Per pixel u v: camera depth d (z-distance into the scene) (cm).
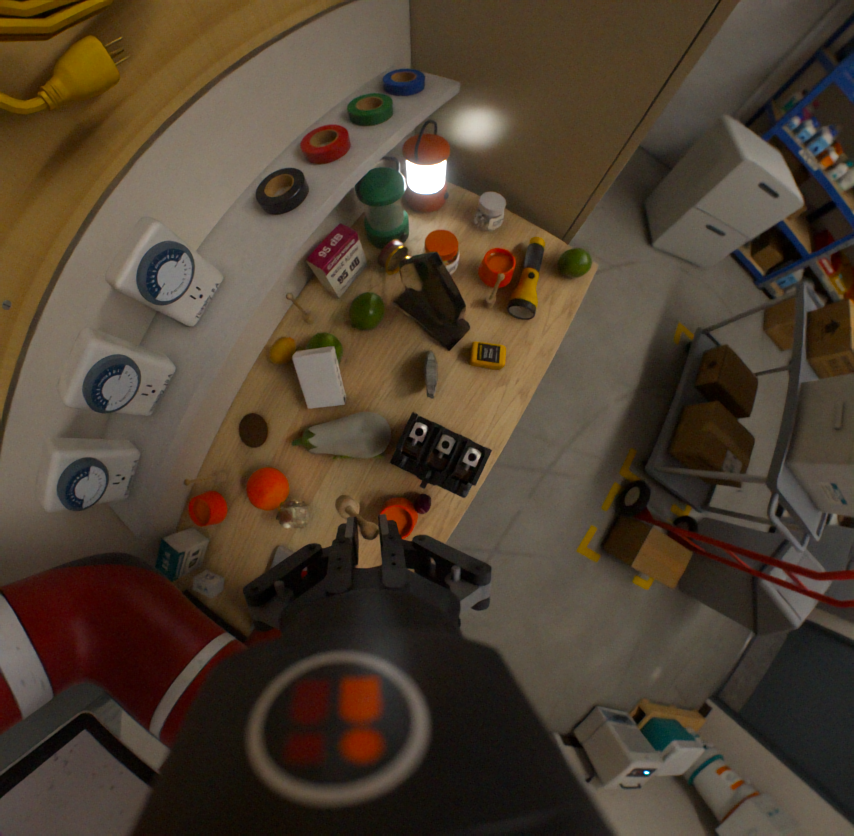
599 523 142.9
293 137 29.2
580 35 18.4
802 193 80.7
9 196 6.4
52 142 7.0
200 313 27.5
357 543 20.7
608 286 148.9
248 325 46.8
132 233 16.6
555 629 140.0
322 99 27.5
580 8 14.8
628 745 99.4
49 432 19.5
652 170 154.9
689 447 115.9
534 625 140.1
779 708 83.0
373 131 29.7
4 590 8.9
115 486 24.3
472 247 55.7
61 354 18.2
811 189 81.1
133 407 24.1
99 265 18.1
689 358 133.0
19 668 6.7
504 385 54.5
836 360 53.0
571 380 146.0
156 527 45.9
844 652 64.7
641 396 146.2
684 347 148.0
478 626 139.8
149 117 12.3
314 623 8.2
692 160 96.7
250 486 46.1
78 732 8.8
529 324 55.1
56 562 23.2
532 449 144.2
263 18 12.0
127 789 8.0
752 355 149.1
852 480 40.3
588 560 142.0
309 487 53.3
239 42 12.7
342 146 27.9
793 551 76.4
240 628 51.6
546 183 47.6
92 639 13.3
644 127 26.5
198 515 47.9
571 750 122.2
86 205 12.7
